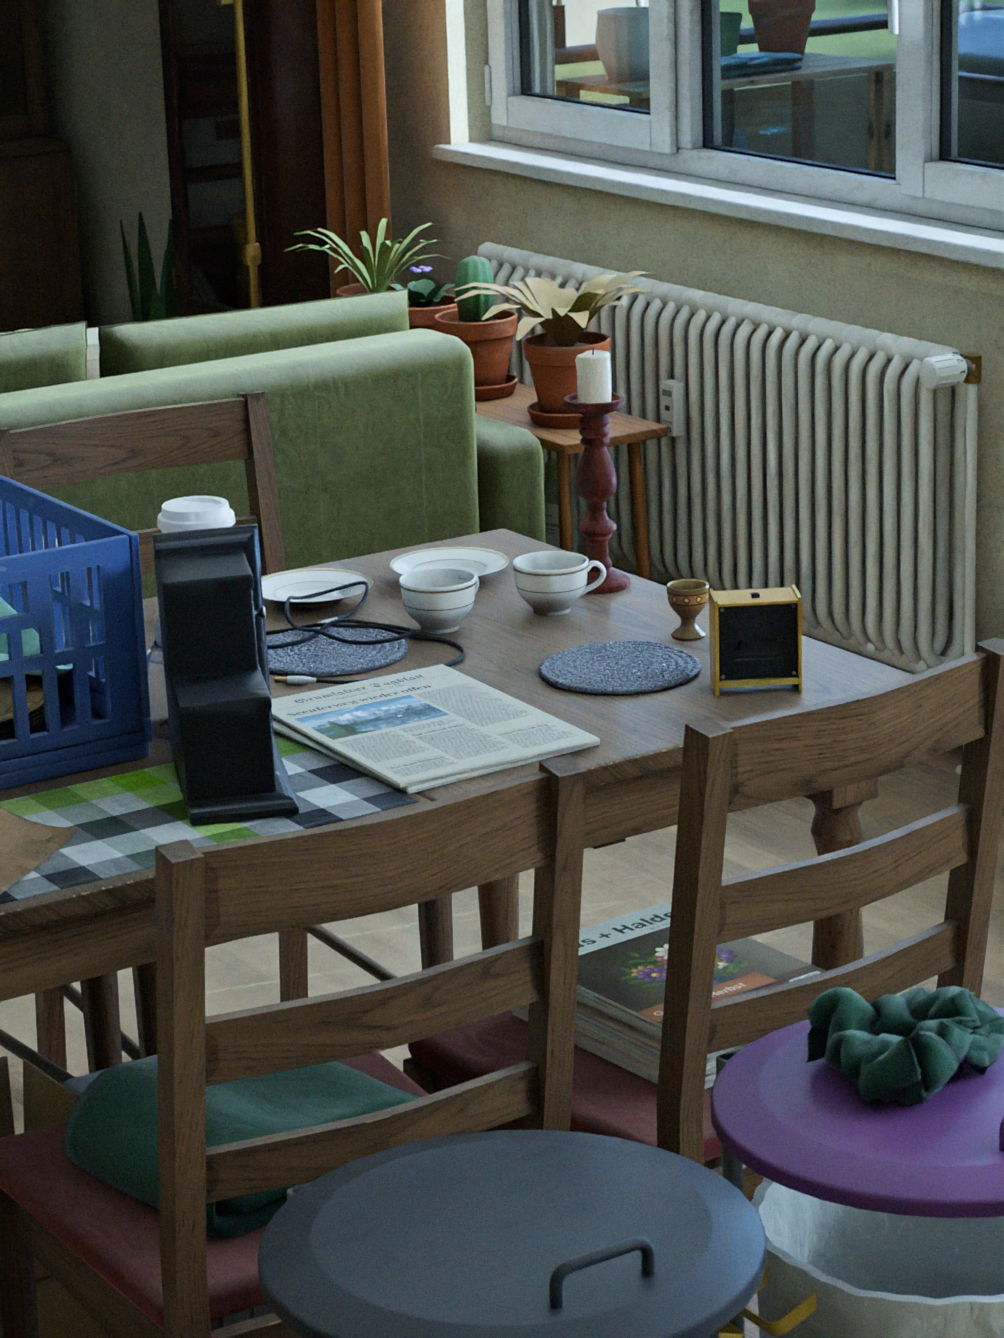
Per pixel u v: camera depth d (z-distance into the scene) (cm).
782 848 509.7
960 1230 280.7
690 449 584.8
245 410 424.1
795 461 561.6
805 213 560.6
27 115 792.9
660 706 338.0
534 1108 286.3
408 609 365.7
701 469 585.4
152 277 743.9
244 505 519.8
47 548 338.4
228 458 424.5
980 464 536.8
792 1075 263.5
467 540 405.9
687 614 359.9
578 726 332.5
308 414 522.4
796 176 579.4
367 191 650.7
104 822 308.8
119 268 800.0
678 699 340.1
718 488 583.2
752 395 565.7
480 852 271.3
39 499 337.8
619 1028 317.6
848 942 351.5
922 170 546.5
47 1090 352.2
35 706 325.6
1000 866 498.9
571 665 350.6
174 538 320.7
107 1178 295.4
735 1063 267.9
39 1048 431.1
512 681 348.2
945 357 517.4
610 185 607.4
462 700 338.3
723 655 339.8
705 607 373.2
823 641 582.9
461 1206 242.9
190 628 313.1
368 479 531.6
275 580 384.5
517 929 415.9
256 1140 272.5
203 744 306.6
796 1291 256.0
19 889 292.2
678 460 588.6
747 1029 298.8
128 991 462.5
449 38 651.9
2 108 814.7
